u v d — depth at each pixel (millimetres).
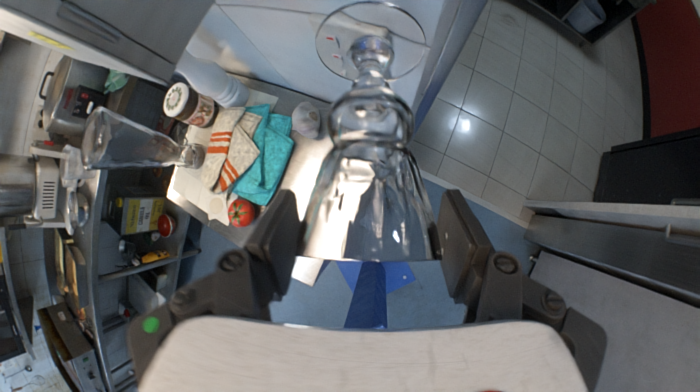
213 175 417
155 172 1226
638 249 418
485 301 55
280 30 233
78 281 537
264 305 80
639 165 745
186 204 499
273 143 446
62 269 586
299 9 182
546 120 1214
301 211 465
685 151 376
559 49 1178
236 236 482
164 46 97
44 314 435
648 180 658
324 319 1381
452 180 1296
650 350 232
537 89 1217
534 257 1196
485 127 1269
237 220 433
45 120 351
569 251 803
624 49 1047
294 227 107
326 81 355
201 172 492
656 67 775
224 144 423
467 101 1280
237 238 482
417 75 228
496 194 1264
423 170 1314
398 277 1319
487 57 1258
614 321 448
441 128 1301
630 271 426
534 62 1214
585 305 635
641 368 230
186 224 1231
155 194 1162
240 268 68
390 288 1324
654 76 827
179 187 501
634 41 1003
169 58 105
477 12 107
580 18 905
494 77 1256
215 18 234
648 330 279
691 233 203
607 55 1097
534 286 61
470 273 74
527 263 1236
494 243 1265
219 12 216
